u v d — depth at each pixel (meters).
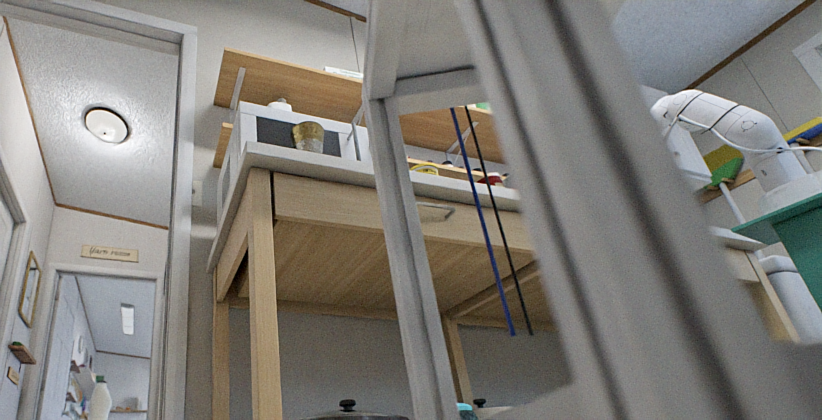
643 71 2.459
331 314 1.474
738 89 2.302
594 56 0.182
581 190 0.160
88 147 3.300
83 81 2.768
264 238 0.898
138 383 8.133
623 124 0.168
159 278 3.977
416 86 0.636
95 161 3.437
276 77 1.643
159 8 1.876
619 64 0.179
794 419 0.124
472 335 1.682
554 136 0.172
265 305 0.839
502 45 0.207
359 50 2.164
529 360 1.717
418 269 0.527
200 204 1.548
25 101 2.891
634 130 0.166
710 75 2.418
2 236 2.830
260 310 0.832
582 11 0.192
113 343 7.694
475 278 1.289
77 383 6.080
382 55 0.570
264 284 0.856
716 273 0.142
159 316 3.839
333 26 2.187
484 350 1.671
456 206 1.104
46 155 3.415
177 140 1.634
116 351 8.138
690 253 0.146
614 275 0.147
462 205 1.112
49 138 3.245
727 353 0.133
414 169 1.199
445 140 1.986
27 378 3.359
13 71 2.620
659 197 0.155
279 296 1.355
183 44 1.826
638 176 0.161
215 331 1.297
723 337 0.135
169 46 1.886
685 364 0.134
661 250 0.153
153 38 1.854
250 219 0.926
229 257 1.170
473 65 0.632
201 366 1.330
